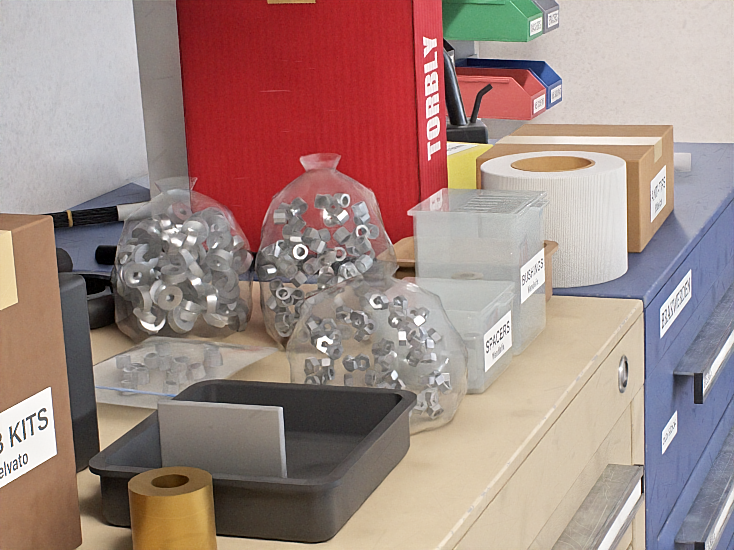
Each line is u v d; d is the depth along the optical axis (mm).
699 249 1789
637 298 1553
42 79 2014
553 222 1575
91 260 1780
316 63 1663
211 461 1079
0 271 968
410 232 1672
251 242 1733
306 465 1164
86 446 1183
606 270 1600
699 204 1902
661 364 1640
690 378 1783
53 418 1024
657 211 1782
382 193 1672
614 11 3451
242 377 1373
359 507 1099
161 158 1844
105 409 1312
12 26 1951
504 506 1157
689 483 1802
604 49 3476
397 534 1054
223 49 1693
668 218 1843
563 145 1774
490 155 1740
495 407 1274
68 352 1157
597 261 1592
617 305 1525
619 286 1586
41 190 2022
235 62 1692
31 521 1009
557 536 1300
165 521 996
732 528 2082
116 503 1078
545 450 1249
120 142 2191
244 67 1690
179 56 1805
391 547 1035
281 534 1048
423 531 1057
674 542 1738
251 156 1710
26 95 1984
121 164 2196
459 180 2000
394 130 1653
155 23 1804
